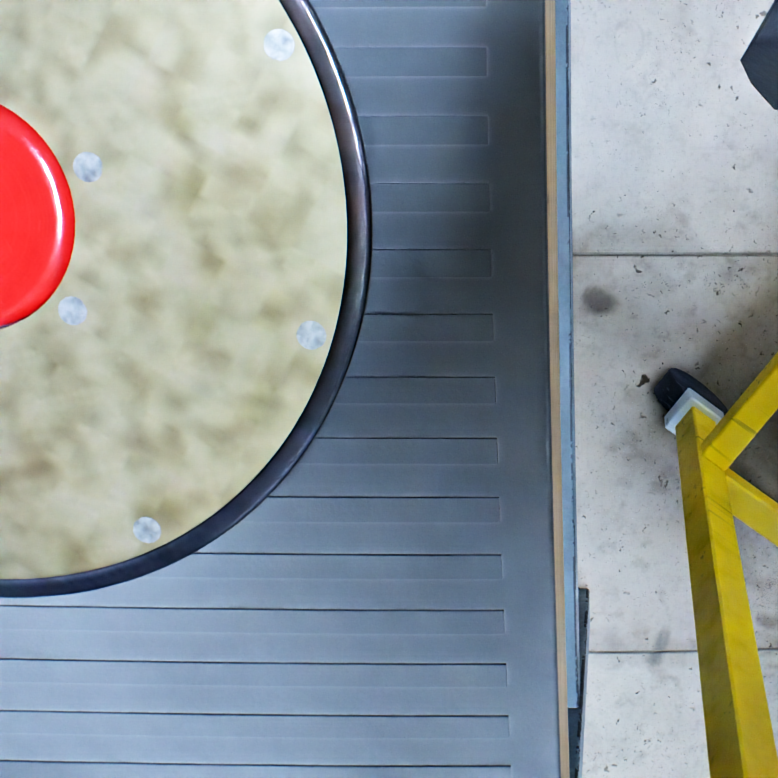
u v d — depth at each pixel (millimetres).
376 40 215
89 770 244
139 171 211
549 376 232
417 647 242
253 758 246
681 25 1084
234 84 209
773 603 1219
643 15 1080
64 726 242
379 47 215
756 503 973
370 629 240
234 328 219
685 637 1222
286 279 217
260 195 214
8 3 203
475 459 233
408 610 240
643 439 1171
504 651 244
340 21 214
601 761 1250
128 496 225
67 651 238
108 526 226
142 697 242
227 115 210
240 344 219
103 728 242
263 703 244
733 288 1142
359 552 237
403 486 234
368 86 217
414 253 223
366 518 235
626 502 1184
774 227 1131
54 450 222
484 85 218
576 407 1159
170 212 213
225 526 227
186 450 224
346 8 213
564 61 868
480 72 217
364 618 240
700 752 1254
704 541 827
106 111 208
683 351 1153
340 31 214
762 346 1156
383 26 214
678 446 1024
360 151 212
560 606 261
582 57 1085
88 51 206
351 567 237
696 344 1152
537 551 239
